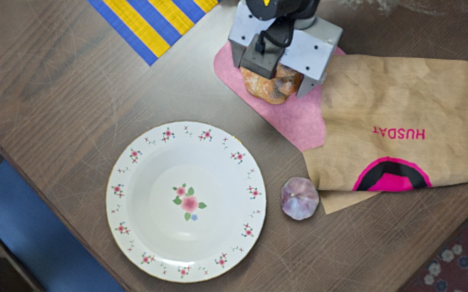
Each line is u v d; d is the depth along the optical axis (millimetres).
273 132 1186
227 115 1190
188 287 1158
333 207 1170
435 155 1163
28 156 1182
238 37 1124
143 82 1196
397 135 1176
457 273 1904
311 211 1140
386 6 1211
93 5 1209
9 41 1204
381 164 1156
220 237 1143
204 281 1159
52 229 1441
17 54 1202
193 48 1202
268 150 1183
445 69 1191
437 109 1181
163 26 1204
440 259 1909
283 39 1024
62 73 1198
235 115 1190
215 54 1201
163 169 1167
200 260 1128
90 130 1187
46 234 1440
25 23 1208
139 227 1140
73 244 1438
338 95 1184
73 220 1170
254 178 1140
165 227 1161
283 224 1170
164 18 1206
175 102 1192
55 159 1181
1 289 1303
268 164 1181
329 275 1160
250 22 1101
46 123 1188
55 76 1197
